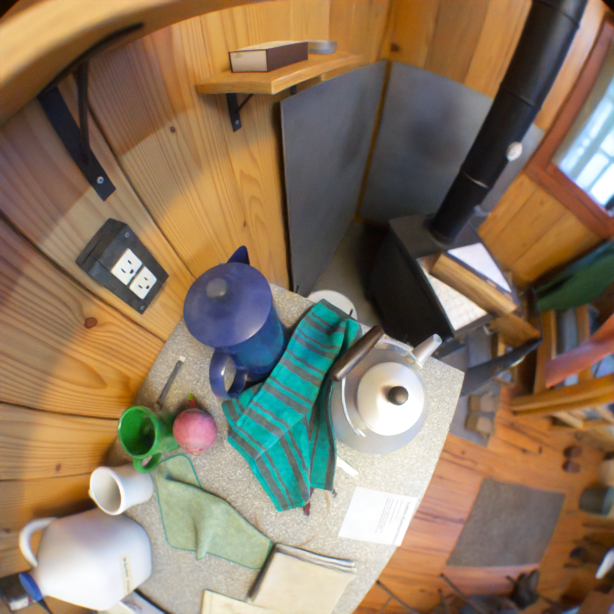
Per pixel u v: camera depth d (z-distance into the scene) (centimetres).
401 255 91.7
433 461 35.2
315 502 33.0
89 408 27.5
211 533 28.6
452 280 75.5
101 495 24.5
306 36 29.1
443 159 97.7
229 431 37.0
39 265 14.9
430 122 84.0
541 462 105.0
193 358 41.4
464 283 73.1
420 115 83.3
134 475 29.4
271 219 62.7
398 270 97.7
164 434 30.0
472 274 68.4
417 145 98.5
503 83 29.8
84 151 13.1
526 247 111.8
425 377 40.9
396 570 87.1
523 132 36.4
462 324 73.2
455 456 112.4
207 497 31.1
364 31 42.9
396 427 28.3
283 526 31.2
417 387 30.1
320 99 44.2
